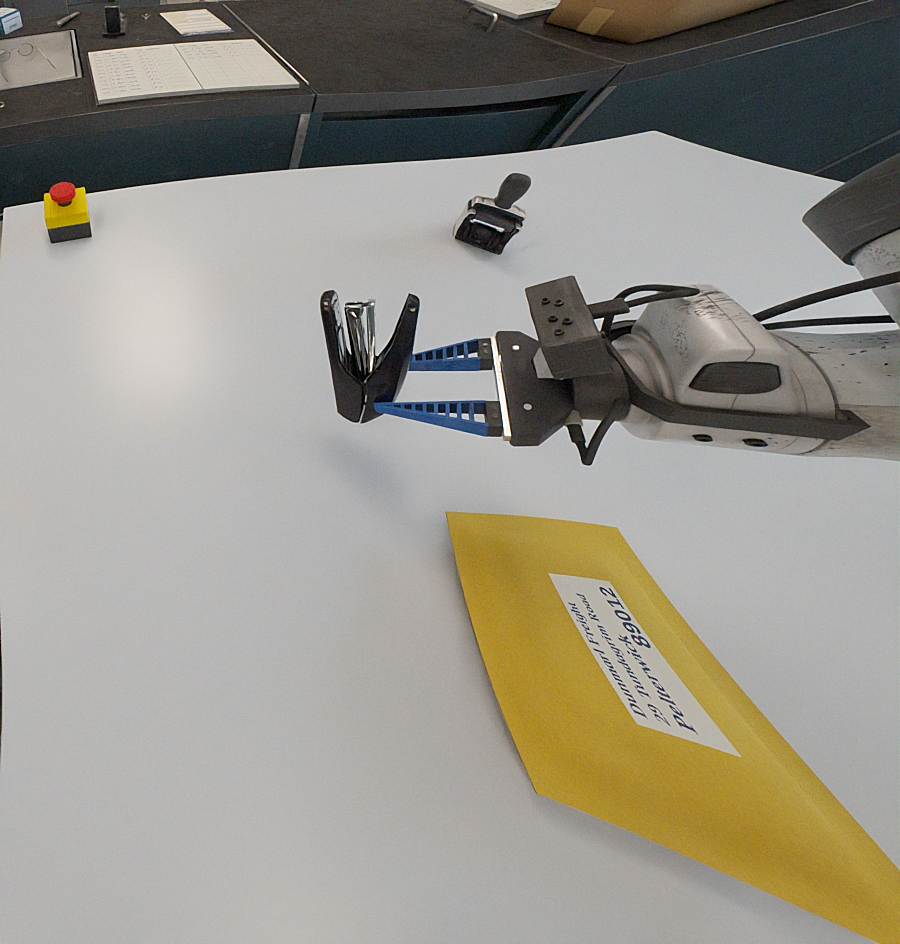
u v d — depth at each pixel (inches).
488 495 17.14
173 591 15.64
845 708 13.81
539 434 12.17
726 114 40.52
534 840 11.82
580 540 15.30
